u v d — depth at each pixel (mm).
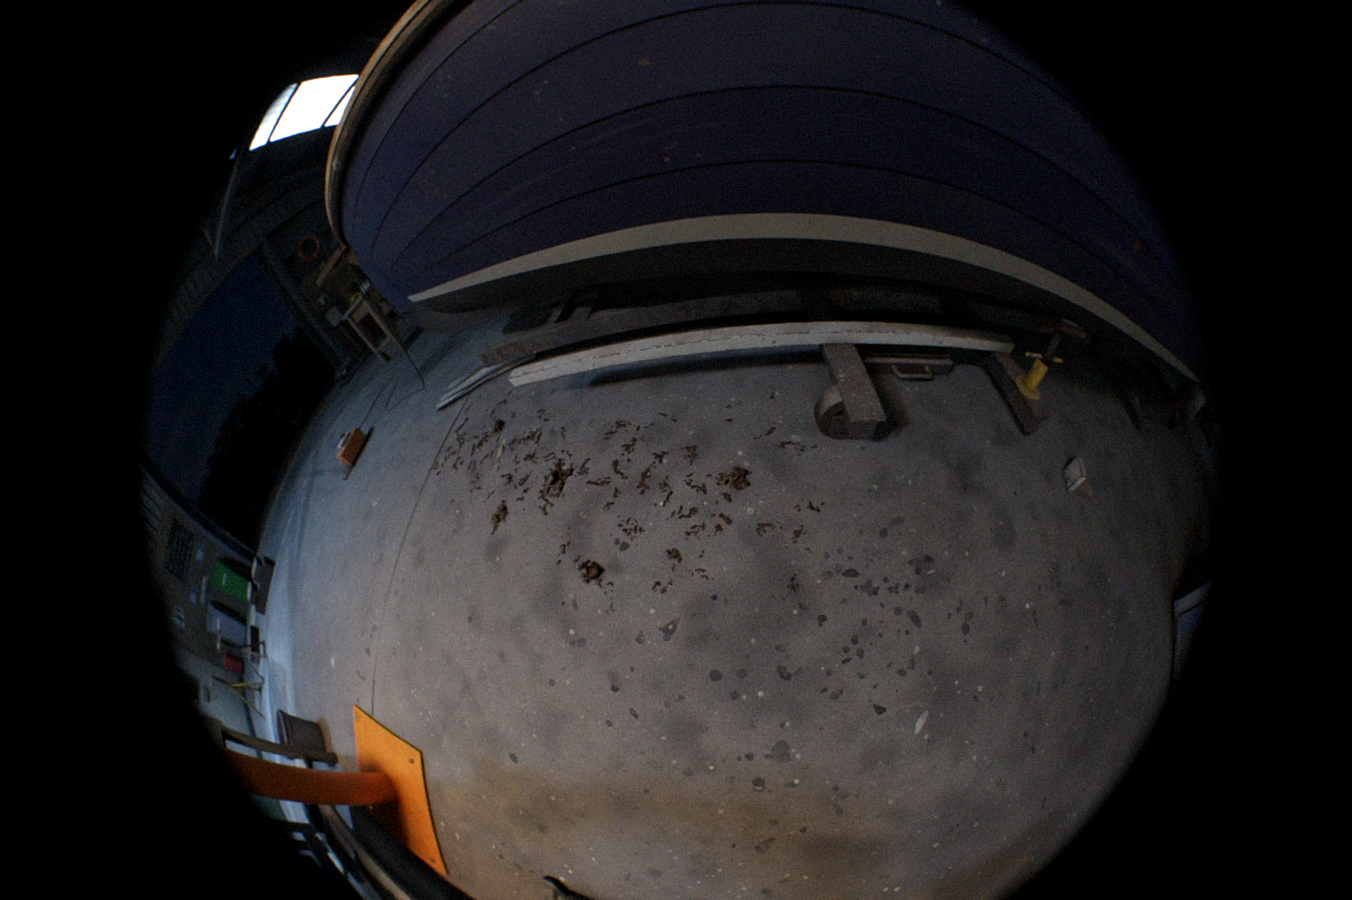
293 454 3022
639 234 347
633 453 832
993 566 448
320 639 682
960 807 174
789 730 415
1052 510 435
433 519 884
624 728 472
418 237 337
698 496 722
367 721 460
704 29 62
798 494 669
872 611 497
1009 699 275
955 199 148
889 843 190
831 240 307
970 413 657
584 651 575
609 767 424
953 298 695
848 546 580
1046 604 338
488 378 1264
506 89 102
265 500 2978
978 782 193
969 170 105
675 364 998
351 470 1339
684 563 643
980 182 110
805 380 845
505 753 448
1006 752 201
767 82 103
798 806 315
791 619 533
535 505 812
